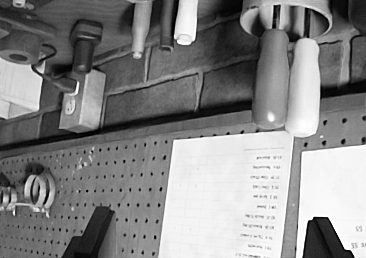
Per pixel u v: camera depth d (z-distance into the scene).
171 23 0.718
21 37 0.929
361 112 0.582
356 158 0.576
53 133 1.176
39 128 1.231
